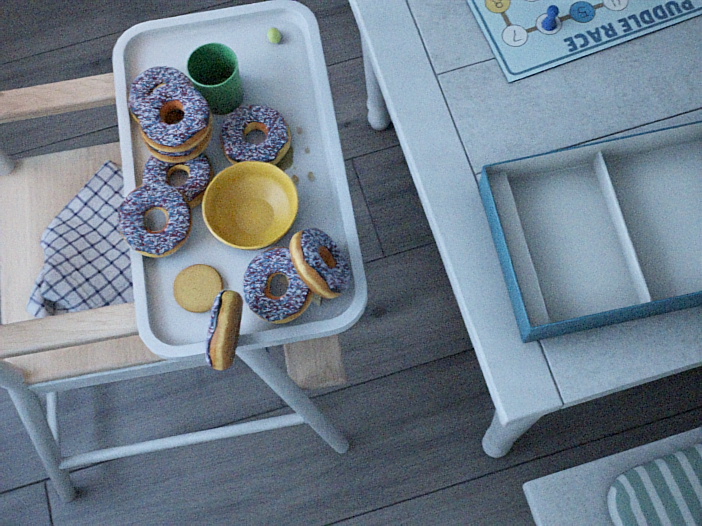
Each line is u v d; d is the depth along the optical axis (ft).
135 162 3.733
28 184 4.355
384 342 5.975
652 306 3.249
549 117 3.692
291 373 4.836
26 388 4.074
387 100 3.790
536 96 3.728
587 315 3.208
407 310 6.045
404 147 3.710
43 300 4.042
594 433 5.714
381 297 6.084
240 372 5.942
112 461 5.772
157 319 3.510
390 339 5.980
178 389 5.919
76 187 4.339
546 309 3.395
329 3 6.926
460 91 3.751
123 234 3.479
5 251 4.237
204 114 3.514
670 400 5.767
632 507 3.997
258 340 3.406
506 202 3.446
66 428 5.858
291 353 4.875
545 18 3.800
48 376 4.024
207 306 3.493
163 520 5.632
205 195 3.529
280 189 3.616
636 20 3.825
